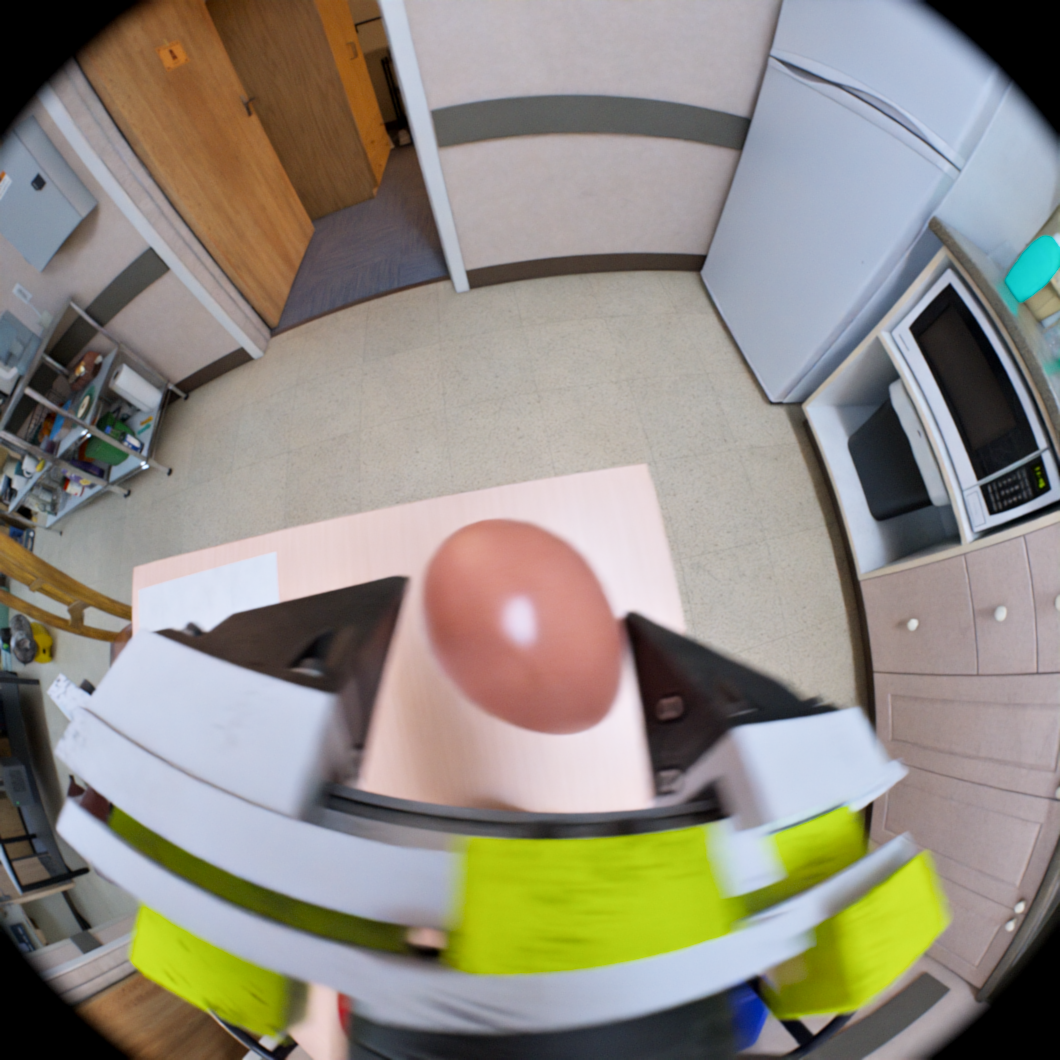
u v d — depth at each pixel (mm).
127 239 500
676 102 580
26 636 823
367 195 1615
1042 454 228
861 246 488
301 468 1185
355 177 1459
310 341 1336
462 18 301
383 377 1253
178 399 1350
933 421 526
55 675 1011
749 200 775
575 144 765
